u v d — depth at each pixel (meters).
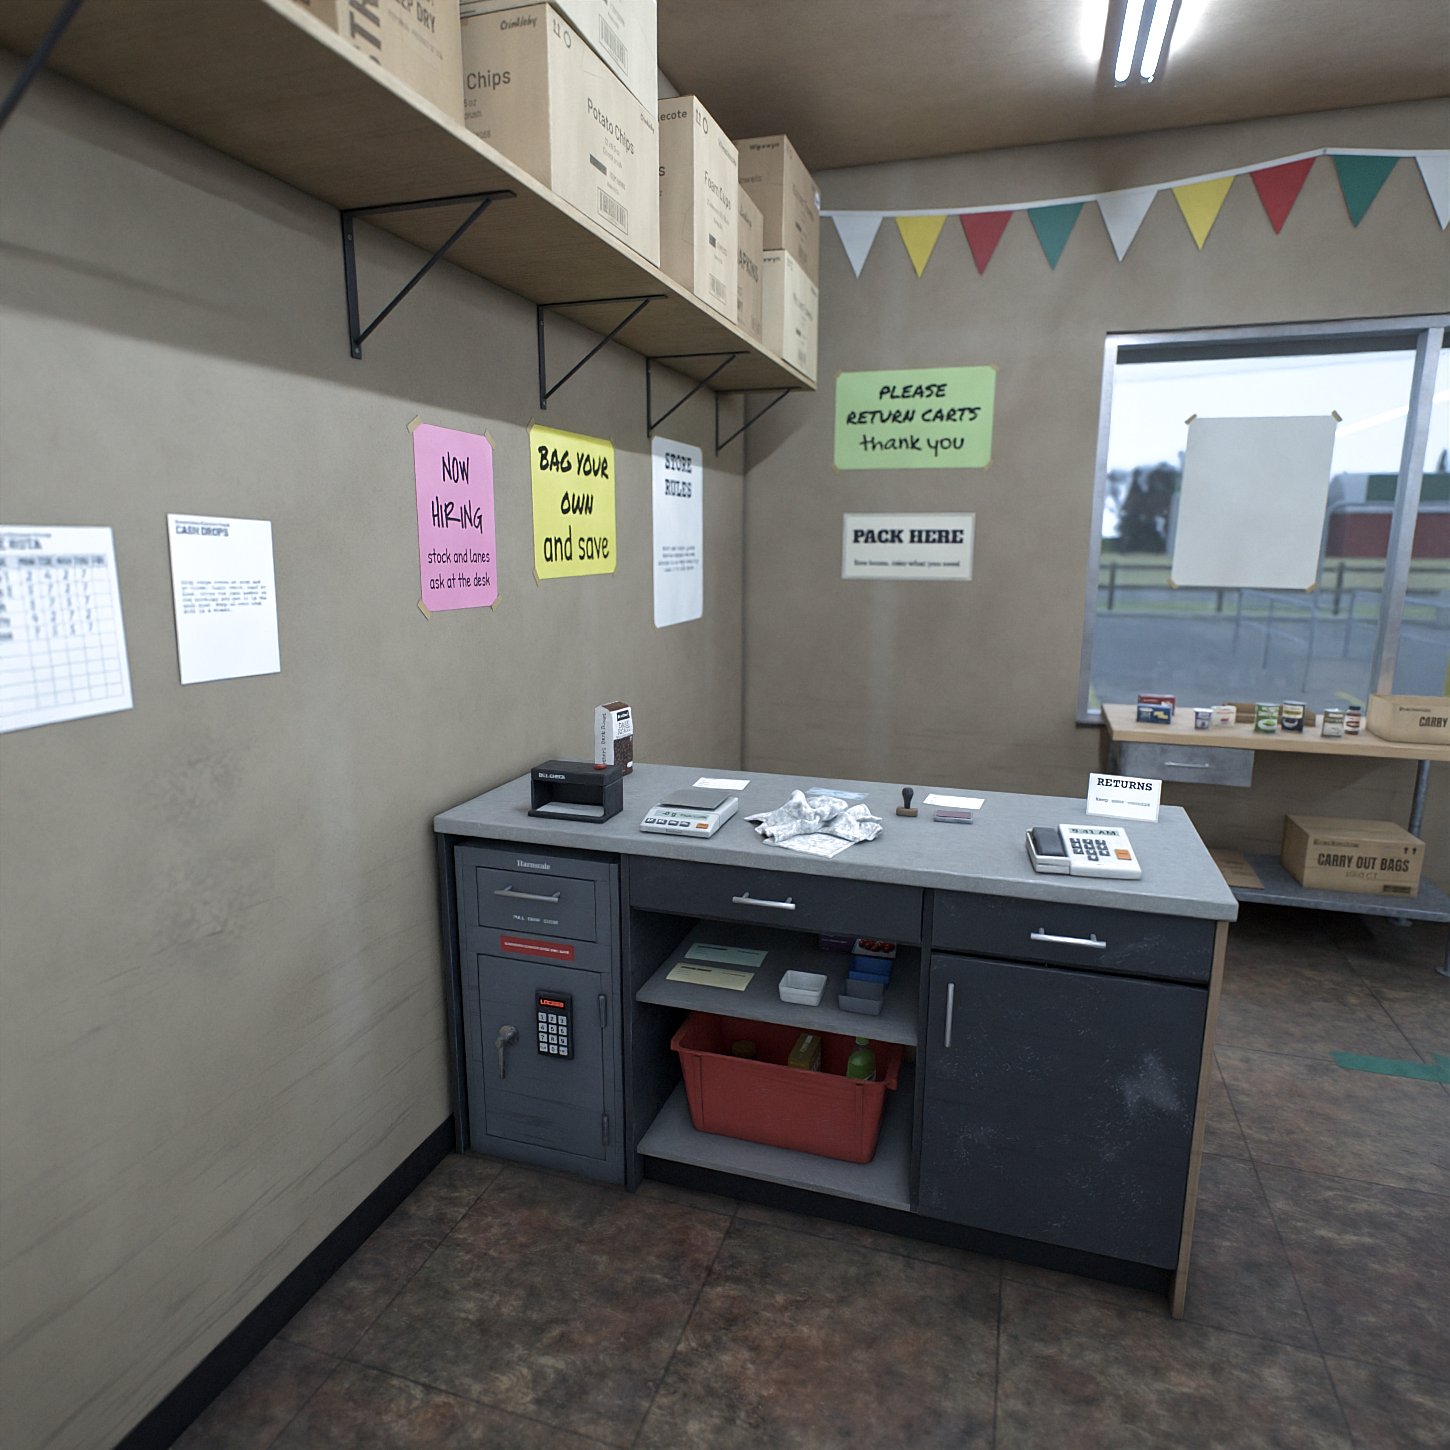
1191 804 4.198
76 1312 1.464
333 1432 1.676
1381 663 3.914
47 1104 1.398
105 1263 1.507
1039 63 3.234
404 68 1.608
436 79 1.693
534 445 2.628
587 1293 1.988
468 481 2.333
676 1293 1.989
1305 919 3.975
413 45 1.626
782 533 4.535
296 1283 1.925
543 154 1.813
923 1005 1.989
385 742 2.093
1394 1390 1.767
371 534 2.004
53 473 1.347
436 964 2.336
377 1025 2.129
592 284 2.388
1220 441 3.987
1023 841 2.075
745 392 4.118
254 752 1.735
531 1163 2.396
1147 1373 1.801
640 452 3.338
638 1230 2.170
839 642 4.550
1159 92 3.439
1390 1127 2.562
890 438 4.298
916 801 2.392
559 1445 1.654
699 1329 1.898
